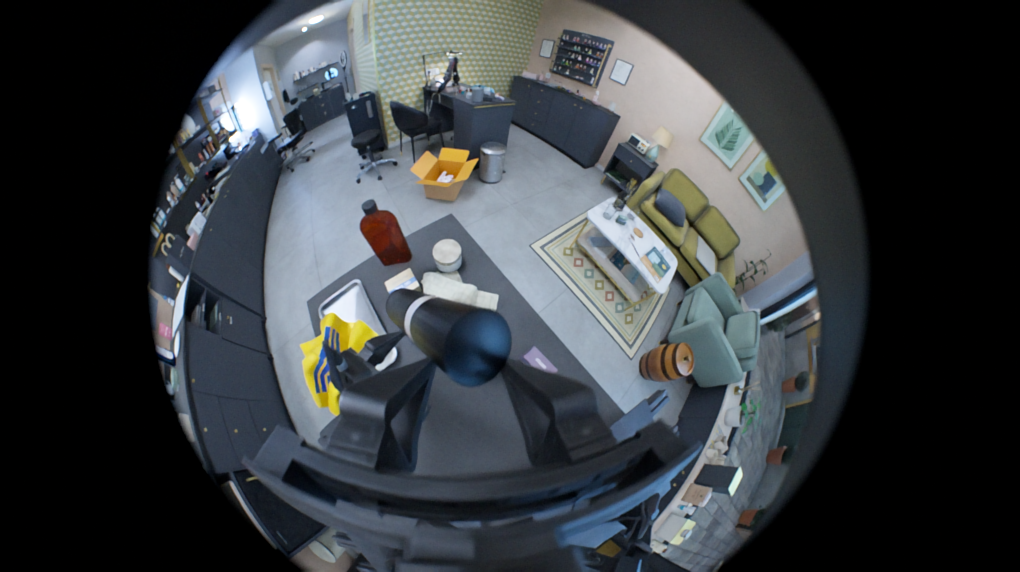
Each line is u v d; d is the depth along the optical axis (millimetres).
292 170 1683
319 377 285
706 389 1002
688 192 1473
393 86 1400
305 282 1117
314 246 1275
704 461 498
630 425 345
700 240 1484
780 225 748
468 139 1644
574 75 1760
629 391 1154
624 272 1448
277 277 1052
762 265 1013
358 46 1112
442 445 319
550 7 1061
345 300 423
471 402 379
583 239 1541
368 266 483
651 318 1465
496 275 535
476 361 102
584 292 1479
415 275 497
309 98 1923
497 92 2312
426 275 492
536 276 1484
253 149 793
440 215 1620
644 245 1259
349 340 342
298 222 1349
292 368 798
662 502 441
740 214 1181
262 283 959
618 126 1873
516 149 2351
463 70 1719
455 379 95
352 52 1537
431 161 1618
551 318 1347
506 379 117
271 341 810
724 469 314
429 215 1604
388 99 1501
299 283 1098
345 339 364
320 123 2552
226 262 474
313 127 2474
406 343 414
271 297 959
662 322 1470
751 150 739
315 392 255
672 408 1094
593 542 160
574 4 873
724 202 1304
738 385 772
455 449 319
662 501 449
